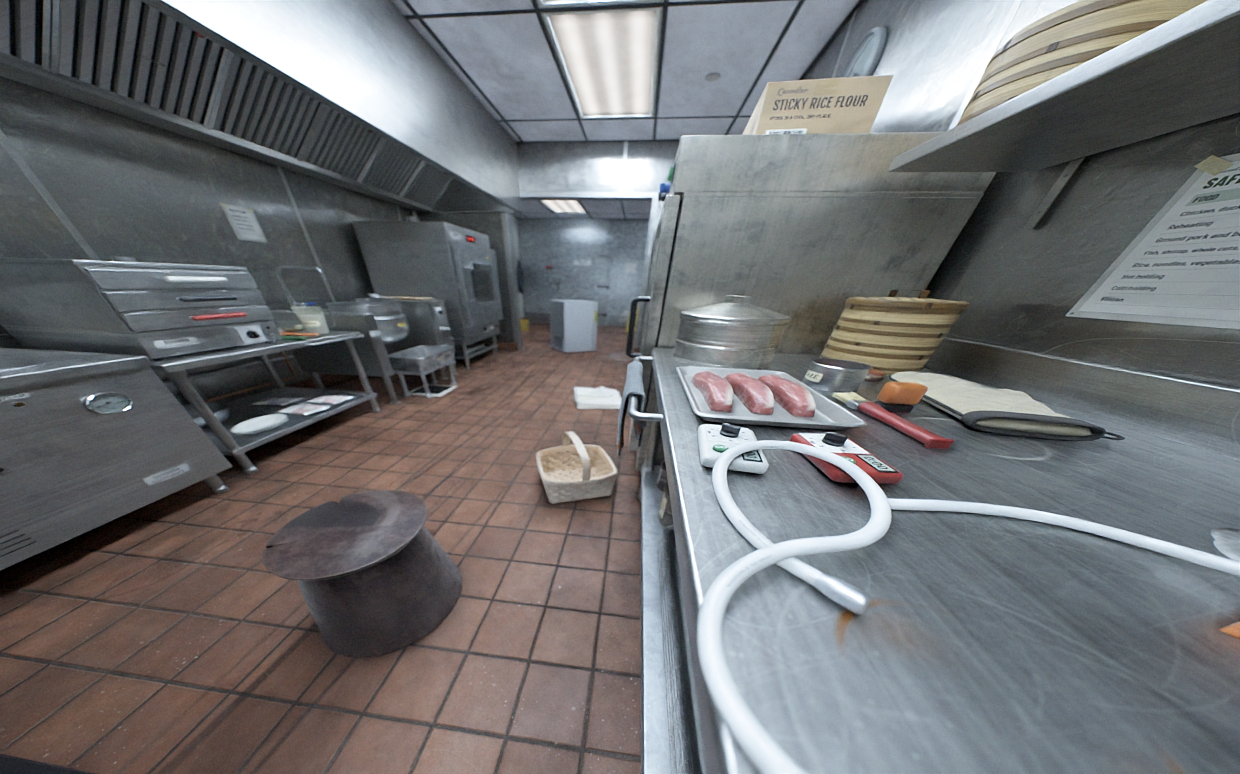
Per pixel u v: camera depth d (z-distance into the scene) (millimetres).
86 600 950
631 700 758
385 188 2887
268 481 1516
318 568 664
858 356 829
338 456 1741
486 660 829
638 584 1050
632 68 2048
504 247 3732
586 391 2733
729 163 833
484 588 1022
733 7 1570
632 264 6545
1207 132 514
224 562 1087
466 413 2344
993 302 794
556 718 723
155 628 881
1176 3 446
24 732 677
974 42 930
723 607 206
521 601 984
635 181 3242
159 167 1690
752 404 550
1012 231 772
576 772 644
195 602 953
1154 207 559
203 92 1598
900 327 757
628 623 929
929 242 880
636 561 1137
